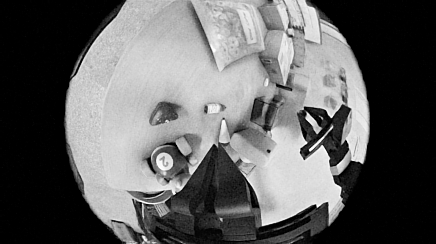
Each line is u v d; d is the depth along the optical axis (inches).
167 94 4.49
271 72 9.49
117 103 2.78
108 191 17.85
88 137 10.86
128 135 3.69
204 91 5.92
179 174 5.02
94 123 13.19
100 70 9.70
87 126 10.23
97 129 14.69
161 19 2.15
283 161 16.46
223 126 8.10
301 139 15.12
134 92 3.25
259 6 4.23
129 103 3.26
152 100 4.07
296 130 16.34
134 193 15.57
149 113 4.21
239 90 8.09
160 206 24.68
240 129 11.23
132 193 15.00
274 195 14.79
